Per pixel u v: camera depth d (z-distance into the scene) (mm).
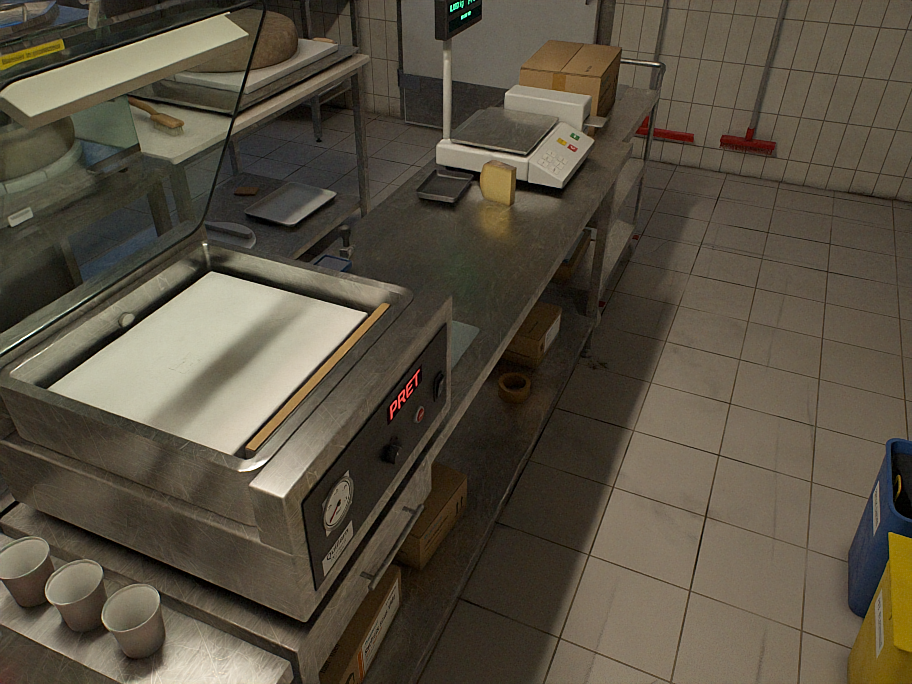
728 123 4408
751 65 4195
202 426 1068
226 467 940
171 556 1107
